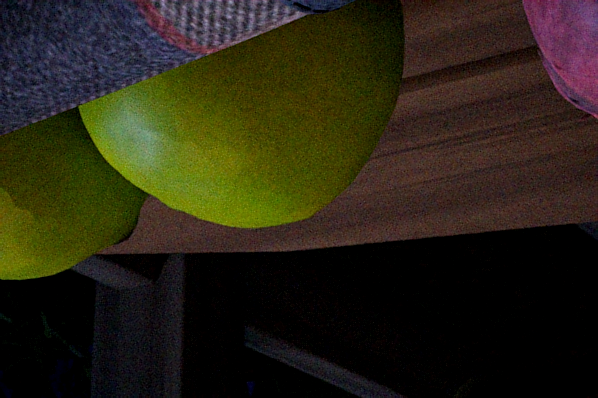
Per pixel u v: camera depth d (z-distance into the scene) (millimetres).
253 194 358
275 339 1540
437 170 528
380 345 1702
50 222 390
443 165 524
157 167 357
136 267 1375
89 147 390
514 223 571
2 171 383
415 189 542
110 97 356
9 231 389
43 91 249
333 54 350
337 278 1652
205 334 1393
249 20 228
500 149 513
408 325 1761
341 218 566
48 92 249
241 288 1452
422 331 1786
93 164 391
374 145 375
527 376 105
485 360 1904
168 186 360
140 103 351
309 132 353
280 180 357
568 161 522
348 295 1665
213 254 1425
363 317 1682
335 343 1626
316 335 1598
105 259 1344
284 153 353
